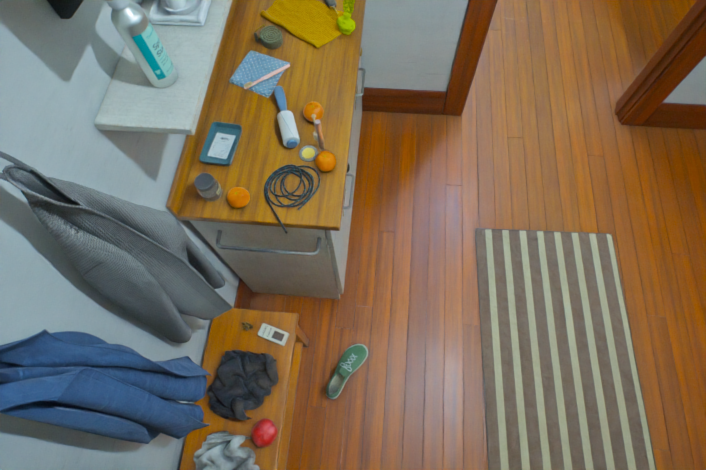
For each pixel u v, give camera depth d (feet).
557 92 8.047
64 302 2.784
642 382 6.049
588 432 5.820
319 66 4.802
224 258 5.332
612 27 8.626
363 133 7.842
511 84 8.157
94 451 3.211
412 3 5.949
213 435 4.566
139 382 2.830
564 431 5.834
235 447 4.341
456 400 6.043
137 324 3.661
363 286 6.728
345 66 4.788
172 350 4.337
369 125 7.906
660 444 5.745
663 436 5.781
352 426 5.963
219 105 4.639
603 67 8.239
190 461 4.533
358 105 6.700
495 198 7.238
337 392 5.937
